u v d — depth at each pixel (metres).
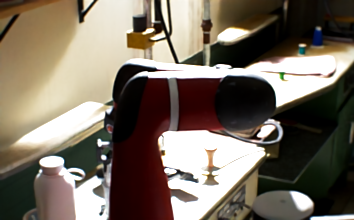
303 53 3.083
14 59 1.802
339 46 3.244
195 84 1.026
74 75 2.069
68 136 1.836
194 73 1.051
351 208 3.454
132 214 1.037
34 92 1.909
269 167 2.646
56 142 1.794
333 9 3.677
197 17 2.759
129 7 2.275
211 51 2.943
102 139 2.288
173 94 1.015
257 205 0.931
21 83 1.849
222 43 2.806
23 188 1.946
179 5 2.597
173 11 2.563
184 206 1.780
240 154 2.087
